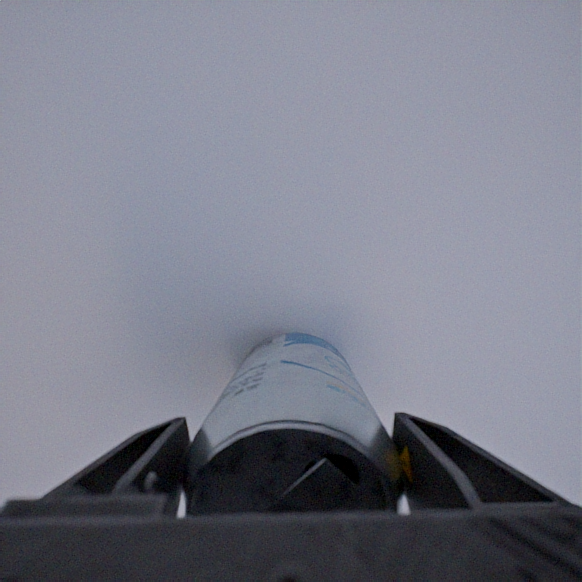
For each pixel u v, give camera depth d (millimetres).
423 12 192
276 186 201
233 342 208
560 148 193
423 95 194
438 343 203
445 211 198
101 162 204
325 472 86
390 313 203
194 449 97
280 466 89
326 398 96
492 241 198
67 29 200
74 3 199
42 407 216
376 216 200
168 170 203
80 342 212
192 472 93
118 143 203
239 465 90
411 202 199
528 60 191
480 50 192
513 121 193
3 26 201
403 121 196
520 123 193
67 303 211
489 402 204
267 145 200
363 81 195
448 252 200
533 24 190
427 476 83
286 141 199
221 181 202
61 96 202
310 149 199
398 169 198
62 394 215
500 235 198
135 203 205
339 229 201
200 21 197
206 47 197
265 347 168
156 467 85
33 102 203
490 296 200
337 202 200
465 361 203
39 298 211
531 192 196
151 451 84
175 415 213
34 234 209
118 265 208
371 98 196
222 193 203
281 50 196
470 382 204
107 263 208
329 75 196
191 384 211
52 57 201
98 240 207
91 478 85
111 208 206
